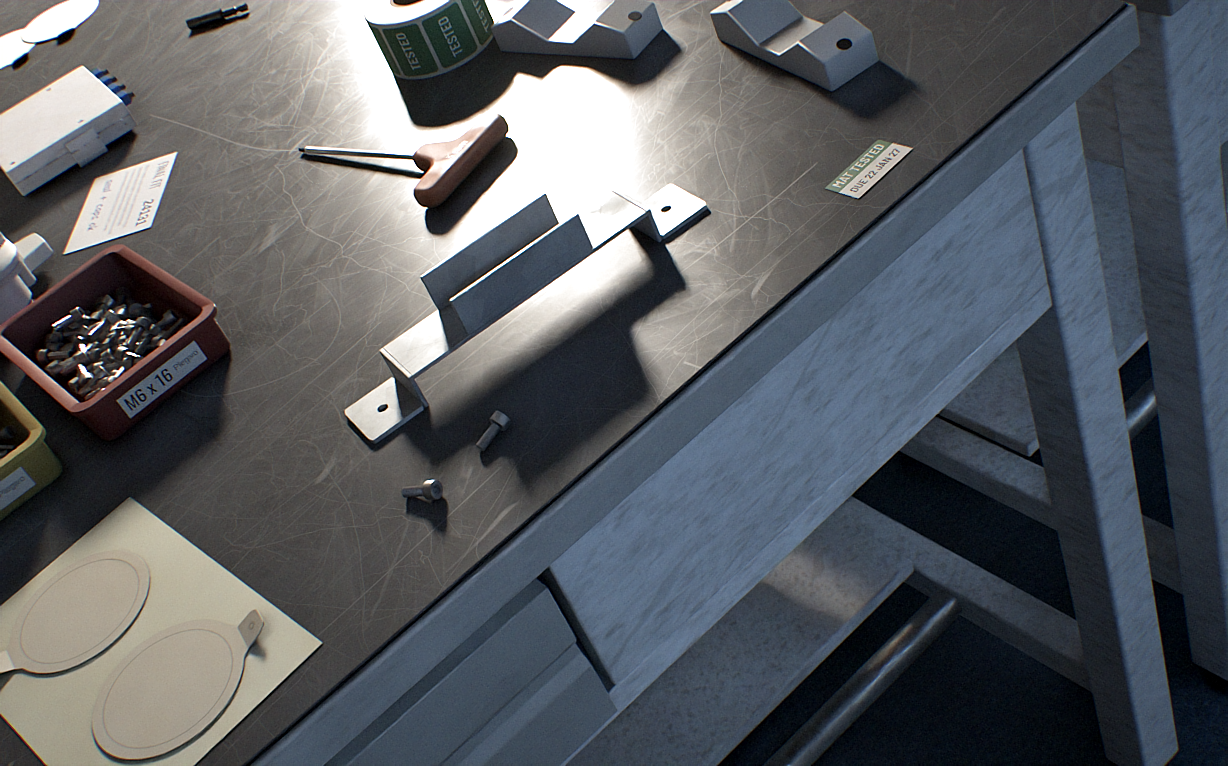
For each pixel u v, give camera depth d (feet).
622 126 3.280
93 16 4.889
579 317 2.829
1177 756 4.810
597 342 2.755
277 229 3.459
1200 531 4.393
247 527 2.704
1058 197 3.229
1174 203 3.575
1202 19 3.324
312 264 3.294
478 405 2.737
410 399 2.802
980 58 3.010
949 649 5.393
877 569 4.963
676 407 2.580
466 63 3.751
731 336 2.640
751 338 2.639
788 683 4.761
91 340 3.305
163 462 2.937
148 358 3.020
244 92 4.068
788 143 3.018
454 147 3.343
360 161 3.564
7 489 2.951
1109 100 3.539
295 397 2.948
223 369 3.107
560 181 3.201
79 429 3.124
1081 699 5.072
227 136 3.904
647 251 2.910
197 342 3.083
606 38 3.478
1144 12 3.257
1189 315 3.800
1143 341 5.363
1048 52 2.946
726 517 2.950
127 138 4.104
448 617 2.425
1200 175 3.556
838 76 3.089
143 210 3.751
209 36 4.437
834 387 3.013
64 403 3.002
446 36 3.696
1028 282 3.303
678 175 3.067
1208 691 4.938
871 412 3.120
